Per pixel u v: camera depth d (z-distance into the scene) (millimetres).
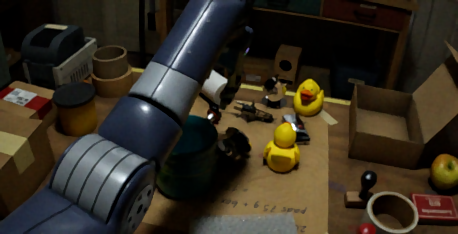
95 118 770
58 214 280
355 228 585
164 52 414
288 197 644
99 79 858
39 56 812
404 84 2619
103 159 328
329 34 2560
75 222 281
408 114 838
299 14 1925
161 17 2106
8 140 563
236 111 859
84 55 913
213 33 432
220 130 797
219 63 594
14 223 245
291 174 693
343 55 2372
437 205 603
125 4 2805
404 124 841
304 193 653
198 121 653
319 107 855
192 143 683
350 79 2106
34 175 602
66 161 321
